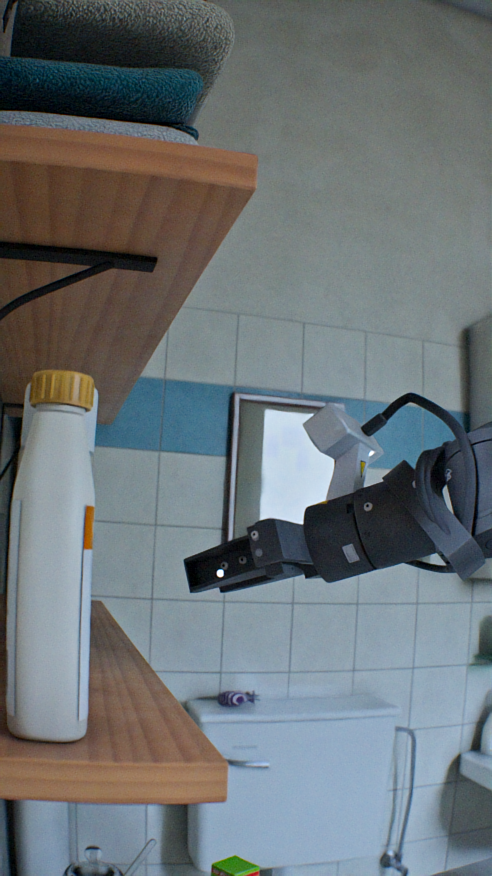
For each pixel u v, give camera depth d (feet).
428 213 5.726
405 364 5.482
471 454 1.482
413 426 5.441
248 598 4.954
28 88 1.217
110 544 4.741
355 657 5.118
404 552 1.557
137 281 1.630
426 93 5.903
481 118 6.045
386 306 5.507
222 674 4.845
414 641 5.263
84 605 1.117
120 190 1.174
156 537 4.831
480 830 5.258
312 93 5.569
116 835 4.502
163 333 2.055
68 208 1.243
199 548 4.901
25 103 1.265
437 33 6.060
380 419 1.713
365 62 5.765
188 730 1.228
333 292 5.396
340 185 5.526
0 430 3.228
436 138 5.859
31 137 1.067
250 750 4.378
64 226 1.323
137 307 1.823
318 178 5.480
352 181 5.561
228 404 5.065
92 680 1.607
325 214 5.457
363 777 4.564
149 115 1.332
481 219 5.877
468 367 5.640
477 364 5.522
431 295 5.634
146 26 1.265
